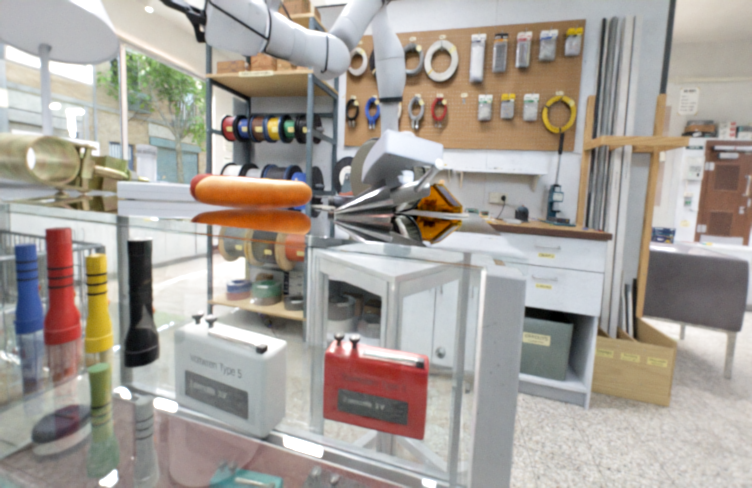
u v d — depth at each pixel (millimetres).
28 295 596
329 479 467
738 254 3568
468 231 590
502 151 2274
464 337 605
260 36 588
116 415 763
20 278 588
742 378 2127
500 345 163
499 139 2274
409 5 2377
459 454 624
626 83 1990
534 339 1765
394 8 2409
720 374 2162
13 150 378
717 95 3998
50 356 809
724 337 2817
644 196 2062
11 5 523
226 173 2460
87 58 666
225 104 5442
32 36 586
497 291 161
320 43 676
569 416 1635
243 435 767
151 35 4099
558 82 2128
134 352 510
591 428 1557
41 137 385
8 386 711
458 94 2305
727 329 2083
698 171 3915
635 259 2101
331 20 2549
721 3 3242
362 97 2500
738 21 3524
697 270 2132
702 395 1899
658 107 1981
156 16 4149
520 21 2185
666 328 2944
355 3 756
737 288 2047
